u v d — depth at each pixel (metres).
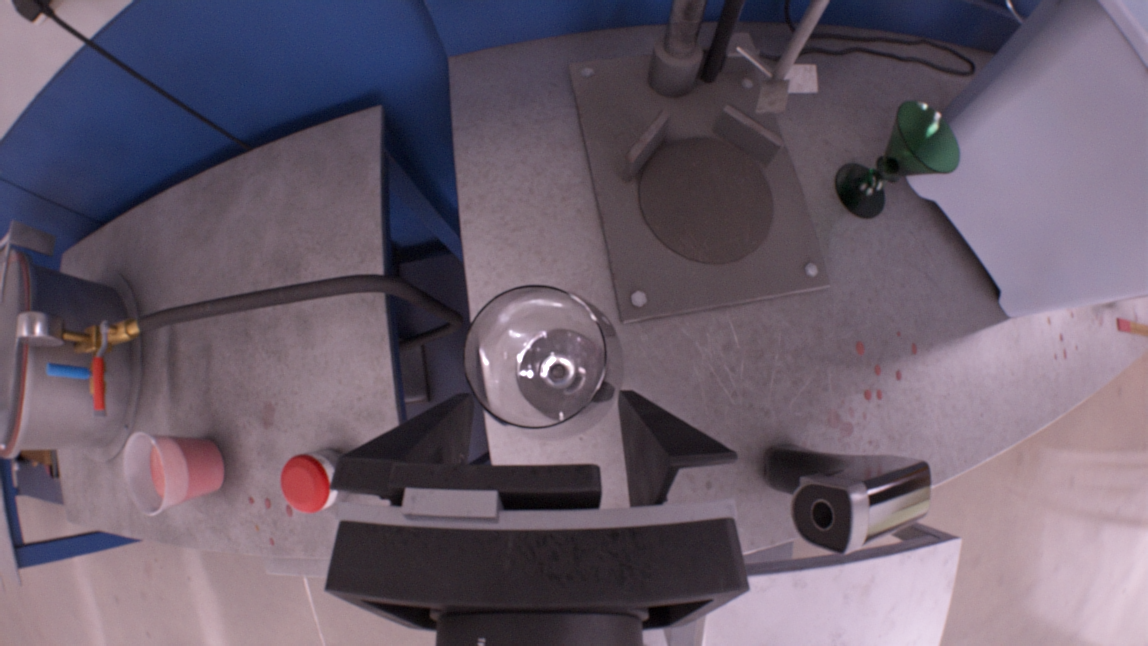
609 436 0.378
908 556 0.372
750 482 0.364
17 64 0.172
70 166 0.378
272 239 0.473
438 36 0.450
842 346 0.379
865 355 0.377
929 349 0.373
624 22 0.442
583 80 0.431
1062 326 0.361
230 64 0.380
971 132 0.284
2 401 0.295
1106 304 0.358
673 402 0.380
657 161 0.408
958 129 0.299
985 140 0.274
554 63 0.446
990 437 0.350
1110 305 0.356
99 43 0.241
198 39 0.322
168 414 0.444
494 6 0.391
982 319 0.373
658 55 0.374
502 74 0.447
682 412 0.378
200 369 0.451
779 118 0.422
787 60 0.203
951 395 0.363
